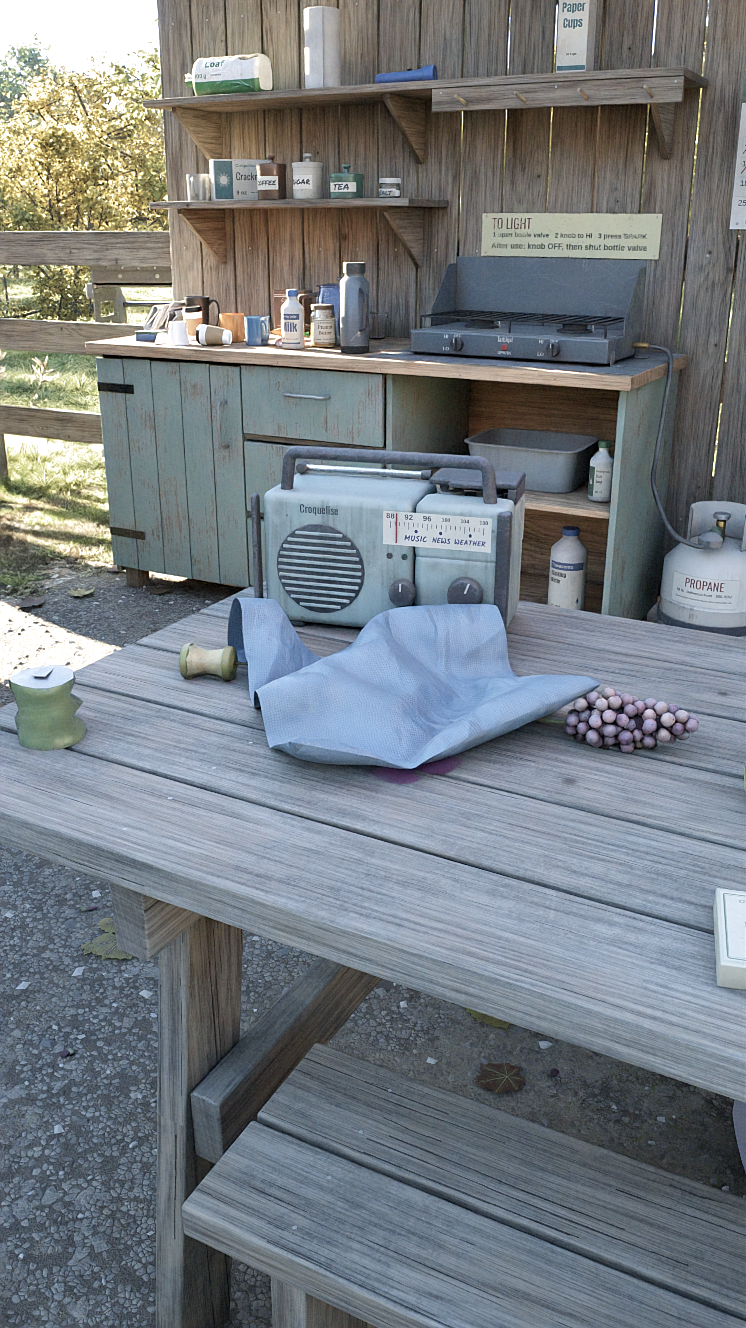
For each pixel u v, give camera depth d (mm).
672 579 3133
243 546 3546
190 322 3554
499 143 3329
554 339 2959
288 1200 931
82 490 5220
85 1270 1336
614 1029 689
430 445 3418
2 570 4060
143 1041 1719
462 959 739
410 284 3624
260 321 3390
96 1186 1458
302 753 959
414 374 3031
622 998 701
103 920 2019
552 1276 861
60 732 1034
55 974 1879
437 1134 1001
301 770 996
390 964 764
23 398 7866
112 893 923
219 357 3324
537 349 2991
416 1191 940
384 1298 843
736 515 3179
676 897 807
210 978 1100
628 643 1298
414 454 1243
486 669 1202
